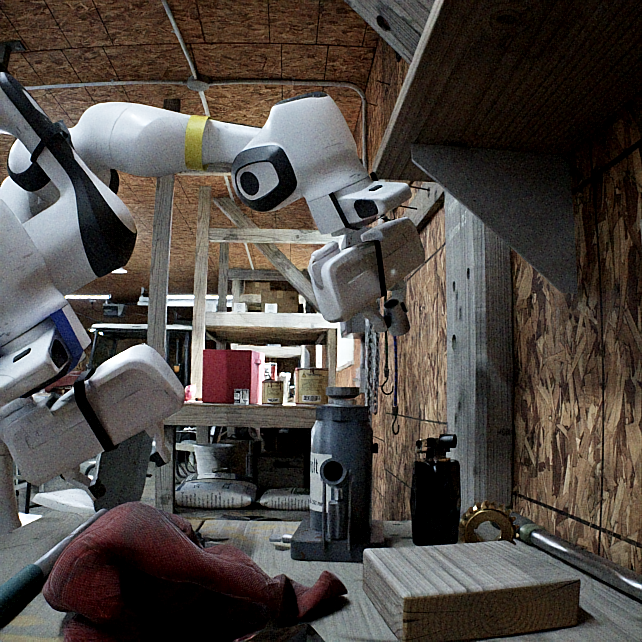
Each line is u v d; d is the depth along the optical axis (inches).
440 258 57.92
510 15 18.13
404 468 73.34
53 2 85.23
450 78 22.69
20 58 101.20
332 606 19.31
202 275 175.90
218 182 175.66
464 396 40.62
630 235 24.04
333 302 29.88
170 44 101.01
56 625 15.91
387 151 30.45
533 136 27.66
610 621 16.60
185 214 207.94
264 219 214.47
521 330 36.89
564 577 16.71
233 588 15.42
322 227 31.18
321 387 124.03
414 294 70.05
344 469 22.55
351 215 29.97
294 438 177.07
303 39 100.62
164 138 34.70
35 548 24.10
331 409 27.55
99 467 124.50
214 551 16.57
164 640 15.72
